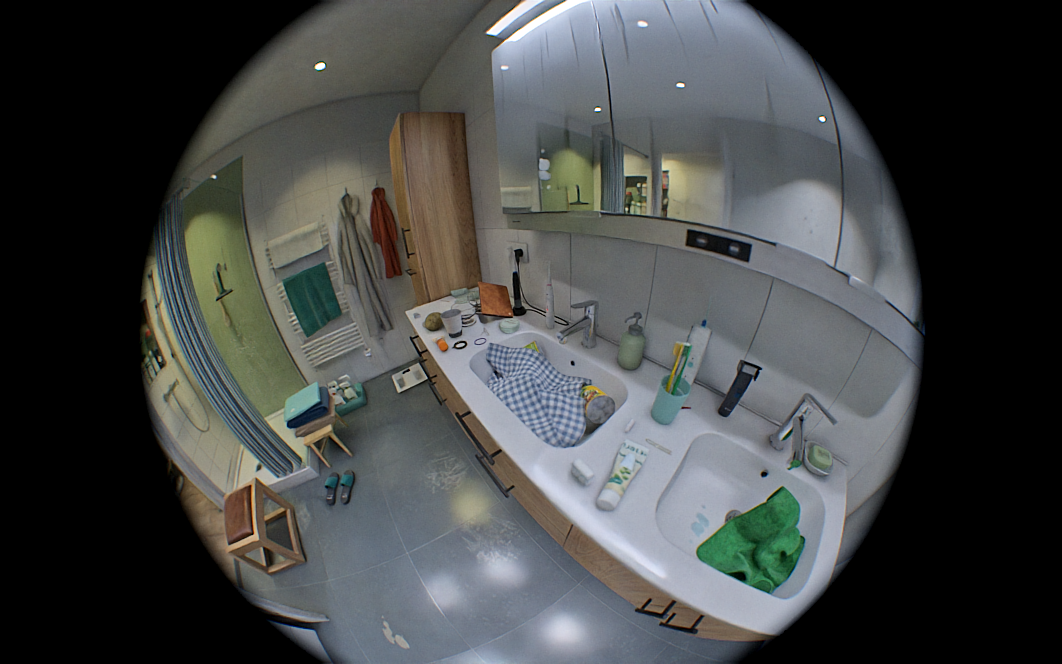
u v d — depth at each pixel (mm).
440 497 999
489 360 756
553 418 541
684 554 194
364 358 1798
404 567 608
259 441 597
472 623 406
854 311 101
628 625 346
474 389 584
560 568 668
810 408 213
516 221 673
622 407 497
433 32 452
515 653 272
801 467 212
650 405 490
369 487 980
